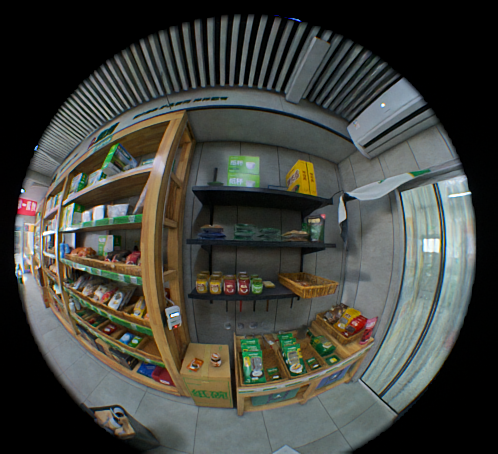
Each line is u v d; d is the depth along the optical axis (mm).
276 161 1204
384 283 727
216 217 1155
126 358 655
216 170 1135
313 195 864
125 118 561
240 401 505
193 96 645
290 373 617
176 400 560
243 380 605
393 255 661
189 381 565
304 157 1238
